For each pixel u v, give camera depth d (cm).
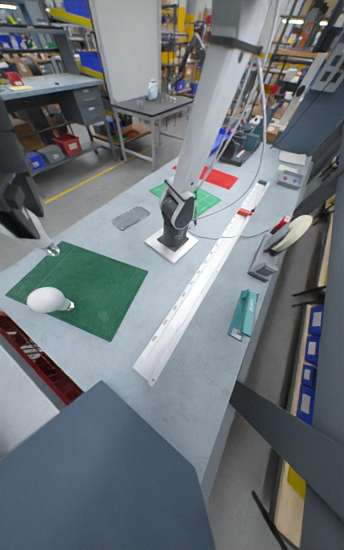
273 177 70.8
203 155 22.8
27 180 19.2
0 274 38.2
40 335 31.3
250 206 56.1
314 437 26.7
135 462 16.8
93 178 223.2
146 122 356.9
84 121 184.5
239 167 74.6
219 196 60.7
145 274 39.8
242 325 29.9
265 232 50.7
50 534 8.8
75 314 33.6
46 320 32.9
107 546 9.9
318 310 106.5
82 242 44.9
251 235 49.7
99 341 31.2
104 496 12.2
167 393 27.2
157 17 178.4
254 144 78.0
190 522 14.8
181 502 16.1
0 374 27.6
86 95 172.3
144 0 159.9
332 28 73.6
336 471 22.3
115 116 198.5
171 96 222.8
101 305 34.9
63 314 33.5
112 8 143.4
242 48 14.5
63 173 226.9
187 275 40.5
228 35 14.2
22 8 271.9
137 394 27.0
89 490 11.9
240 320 32.7
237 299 37.5
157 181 64.6
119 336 31.9
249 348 66.3
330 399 29.2
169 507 14.8
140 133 264.4
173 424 25.1
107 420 19.7
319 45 75.2
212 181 66.4
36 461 11.4
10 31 130.8
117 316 33.8
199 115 19.4
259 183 64.6
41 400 26.0
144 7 163.1
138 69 192.1
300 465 26.2
